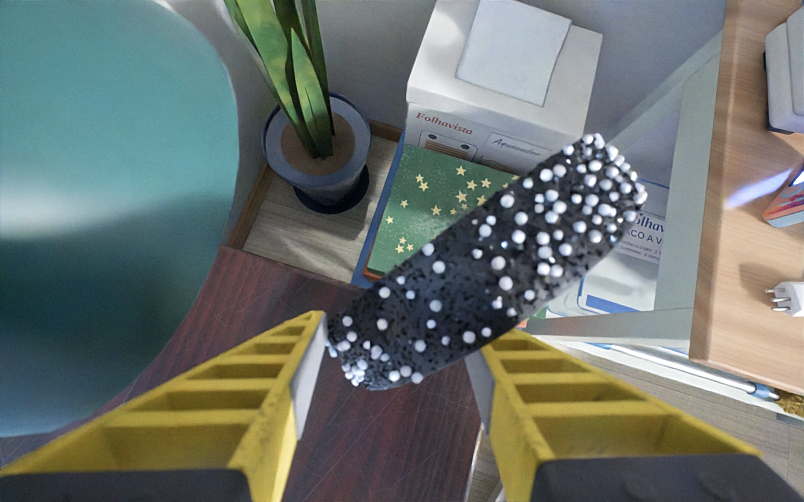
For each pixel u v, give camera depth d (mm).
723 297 360
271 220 1084
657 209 967
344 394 288
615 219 95
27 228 56
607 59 674
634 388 77
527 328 874
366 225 1100
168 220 72
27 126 54
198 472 55
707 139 478
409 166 604
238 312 297
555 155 96
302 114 694
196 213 76
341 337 114
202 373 84
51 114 57
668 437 71
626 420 70
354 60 881
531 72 551
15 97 54
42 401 72
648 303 906
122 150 65
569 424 70
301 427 87
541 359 90
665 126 787
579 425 70
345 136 896
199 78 82
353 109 909
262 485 64
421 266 91
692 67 552
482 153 658
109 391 79
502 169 691
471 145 644
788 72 384
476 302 88
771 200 389
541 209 87
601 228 92
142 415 68
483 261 87
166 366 284
